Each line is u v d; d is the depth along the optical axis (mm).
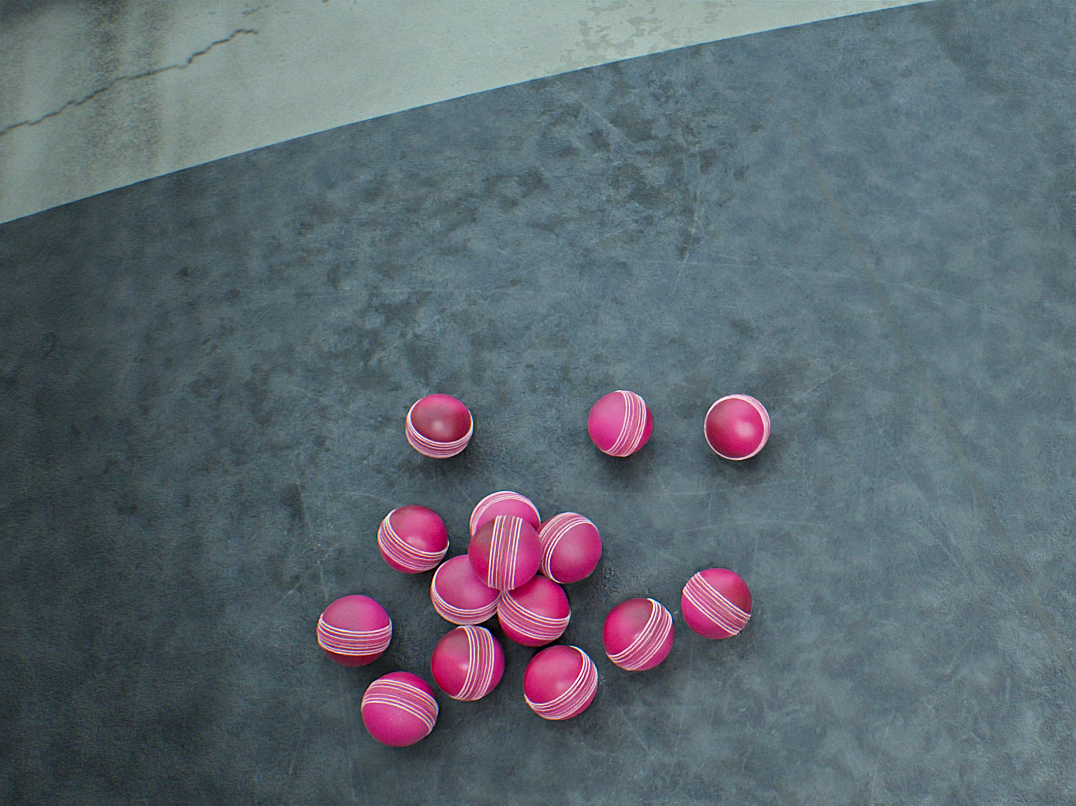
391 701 795
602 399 1003
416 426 954
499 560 839
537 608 866
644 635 866
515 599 867
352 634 826
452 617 867
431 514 914
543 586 883
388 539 884
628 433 987
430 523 904
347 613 834
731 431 997
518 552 848
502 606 870
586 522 931
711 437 1009
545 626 869
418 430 953
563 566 901
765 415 1025
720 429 1000
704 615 888
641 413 1000
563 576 907
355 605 843
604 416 986
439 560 914
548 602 875
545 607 871
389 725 789
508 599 871
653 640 869
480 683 833
